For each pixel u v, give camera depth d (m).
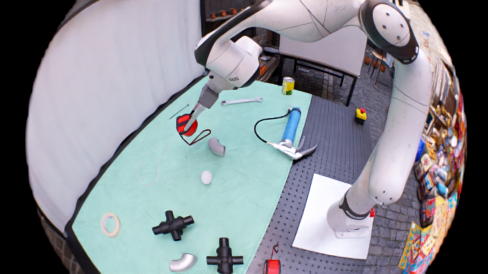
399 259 0.876
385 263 0.926
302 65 3.307
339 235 0.516
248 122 0.969
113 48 0.573
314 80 3.283
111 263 0.389
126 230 0.521
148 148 0.832
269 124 0.960
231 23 0.315
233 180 0.721
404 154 0.246
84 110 0.537
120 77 0.698
